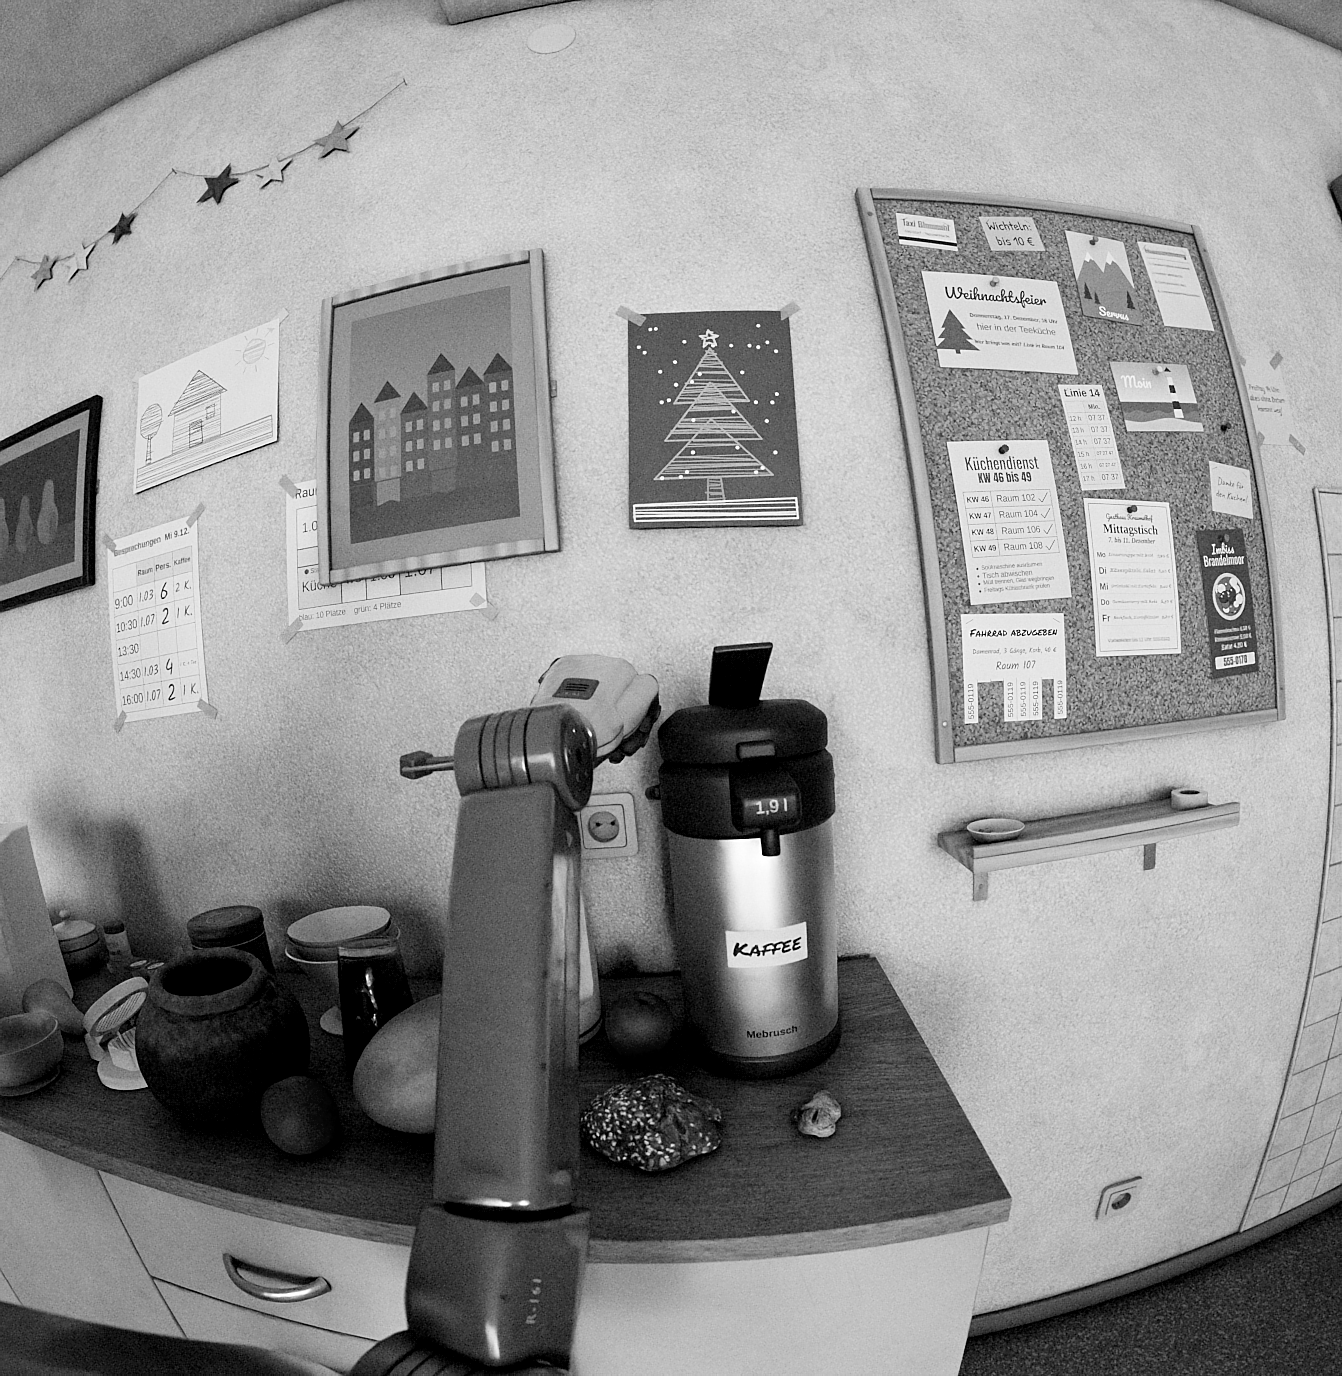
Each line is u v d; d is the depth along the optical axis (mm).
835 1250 370
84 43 641
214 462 840
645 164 785
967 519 779
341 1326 410
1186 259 730
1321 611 759
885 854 822
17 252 851
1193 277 731
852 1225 371
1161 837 676
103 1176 419
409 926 864
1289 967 792
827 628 810
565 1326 272
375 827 858
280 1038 515
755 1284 382
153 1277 431
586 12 769
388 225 810
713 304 794
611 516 817
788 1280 381
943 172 759
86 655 877
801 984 573
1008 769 806
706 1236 379
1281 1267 725
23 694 892
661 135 780
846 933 830
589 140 786
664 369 801
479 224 803
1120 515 765
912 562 799
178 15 681
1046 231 745
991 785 809
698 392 800
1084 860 806
